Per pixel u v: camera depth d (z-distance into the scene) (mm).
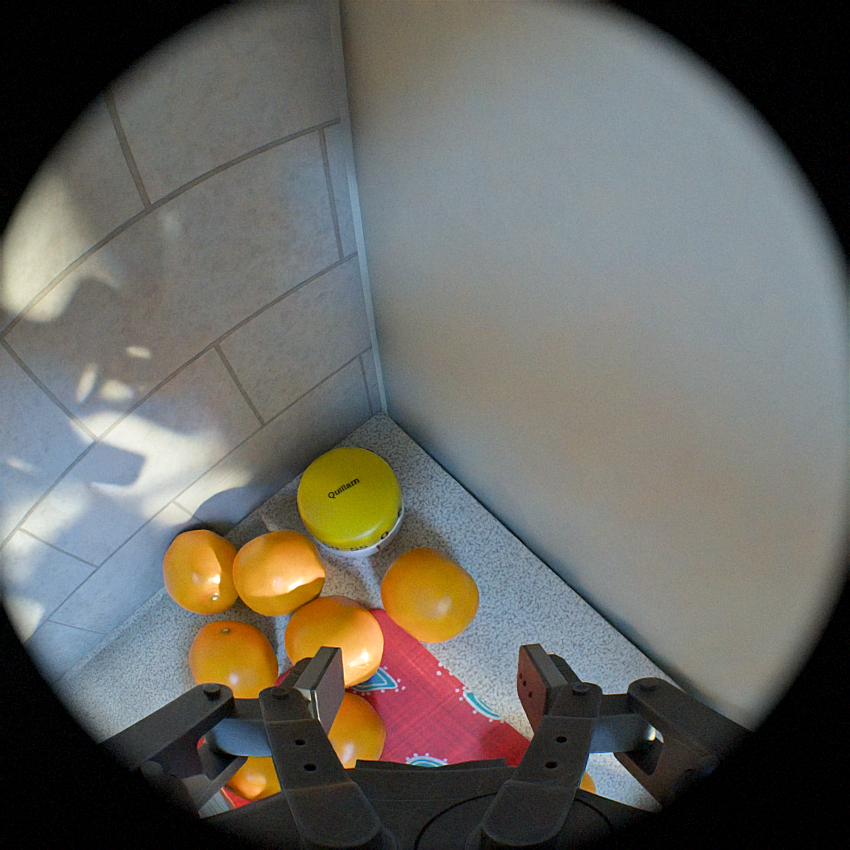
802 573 94
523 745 197
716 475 117
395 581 214
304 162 141
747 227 64
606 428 155
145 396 157
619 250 102
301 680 97
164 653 225
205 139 104
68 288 98
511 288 150
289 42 93
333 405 279
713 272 81
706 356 98
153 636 231
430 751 198
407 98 116
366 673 196
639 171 79
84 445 140
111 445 154
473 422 246
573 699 80
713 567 140
